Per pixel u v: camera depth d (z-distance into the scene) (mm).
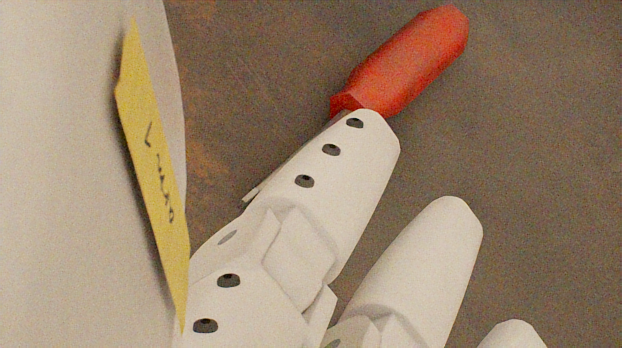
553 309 346
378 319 146
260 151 326
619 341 352
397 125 362
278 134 333
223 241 132
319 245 138
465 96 390
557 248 365
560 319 345
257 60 348
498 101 397
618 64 453
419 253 156
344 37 376
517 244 356
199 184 307
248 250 123
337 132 153
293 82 350
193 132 317
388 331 143
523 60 421
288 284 129
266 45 355
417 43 357
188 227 296
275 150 329
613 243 381
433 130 370
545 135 399
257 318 116
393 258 155
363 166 150
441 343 150
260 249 125
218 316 114
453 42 367
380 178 153
